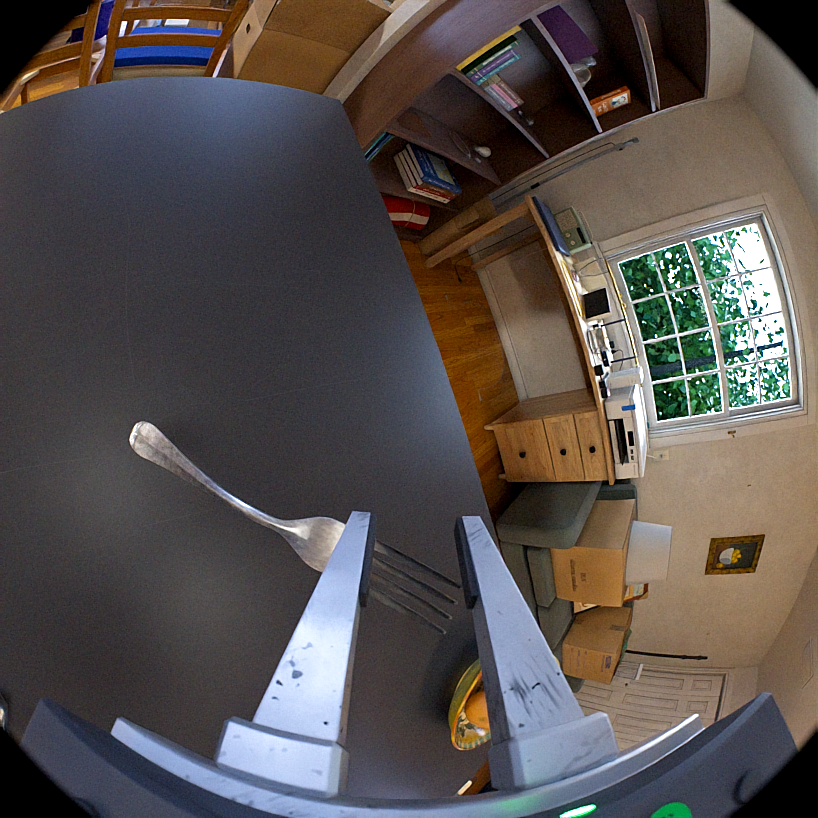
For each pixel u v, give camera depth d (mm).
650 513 1639
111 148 115
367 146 724
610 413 1259
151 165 153
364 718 220
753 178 526
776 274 692
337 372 279
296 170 267
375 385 307
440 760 267
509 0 218
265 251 240
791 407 777
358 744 203
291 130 263
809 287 499
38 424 98
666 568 991
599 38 345
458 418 387
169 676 122
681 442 1384
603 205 1301
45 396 104
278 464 230
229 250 216
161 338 175
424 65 467
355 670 232
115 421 146
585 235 1249
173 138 162
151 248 166
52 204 85
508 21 269
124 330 153
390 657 262
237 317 219
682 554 1468
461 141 992
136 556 139
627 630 1426
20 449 84
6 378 76
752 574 992
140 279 161
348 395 284
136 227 154
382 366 316
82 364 128
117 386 149
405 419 327
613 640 1315
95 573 112
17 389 85
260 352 231
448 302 1789
